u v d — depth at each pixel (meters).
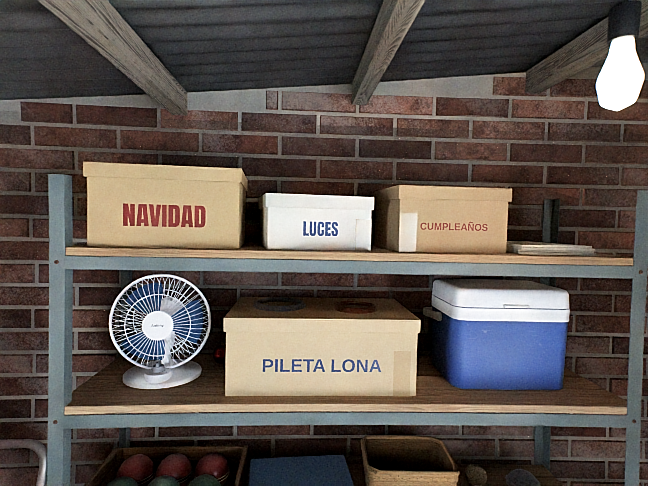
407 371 1.110
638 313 1.085
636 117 1.473
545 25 1.126
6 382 1.398
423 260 1.052
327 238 1.108
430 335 1.470
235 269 1.024
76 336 1.410
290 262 1.030
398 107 1.427
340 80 1.411
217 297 1.422
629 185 1.489
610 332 1.505
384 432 1.477
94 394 1.090
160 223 1.048
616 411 1.097
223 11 0.928
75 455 1.421
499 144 1.452
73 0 0.700
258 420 1.044
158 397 1.075
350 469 1.438
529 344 1.172
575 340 1.497
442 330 1.263
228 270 1.023
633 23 0.652
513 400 1.109
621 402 1.124
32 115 1.365
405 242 1.093
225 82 1.333
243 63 1.229
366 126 1.424
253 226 1.418
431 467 1.360
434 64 1.343
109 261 1.007
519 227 1.476
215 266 1.021
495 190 1.116
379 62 1.044
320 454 1.467
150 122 1.385
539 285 1.266
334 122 1.418
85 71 1.211
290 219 1.083
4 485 1.412
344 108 1.417
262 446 1.453
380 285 1.453
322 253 1.038
